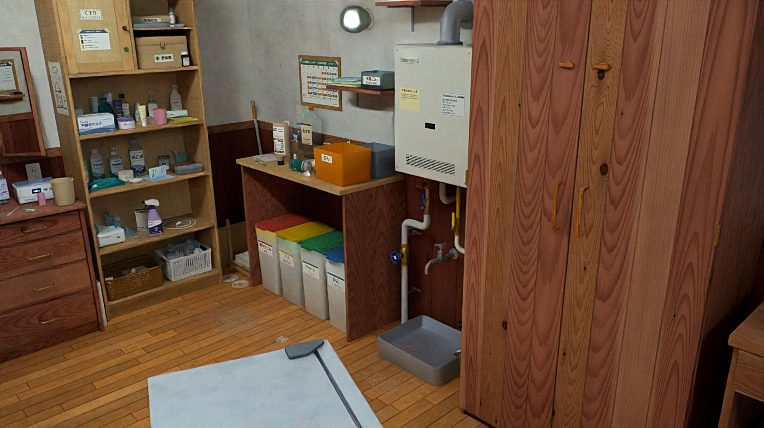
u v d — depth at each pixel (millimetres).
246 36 4041
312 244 3396
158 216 3589
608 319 1977
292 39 3712
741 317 2060
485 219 2267
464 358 2521
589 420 2123
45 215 3009
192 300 3731
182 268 3818
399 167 2886
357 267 3137
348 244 3055
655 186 1763
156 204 3570
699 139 1644
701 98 1617
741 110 1566
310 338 3271
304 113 3794
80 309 3256
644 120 1743
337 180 3006
